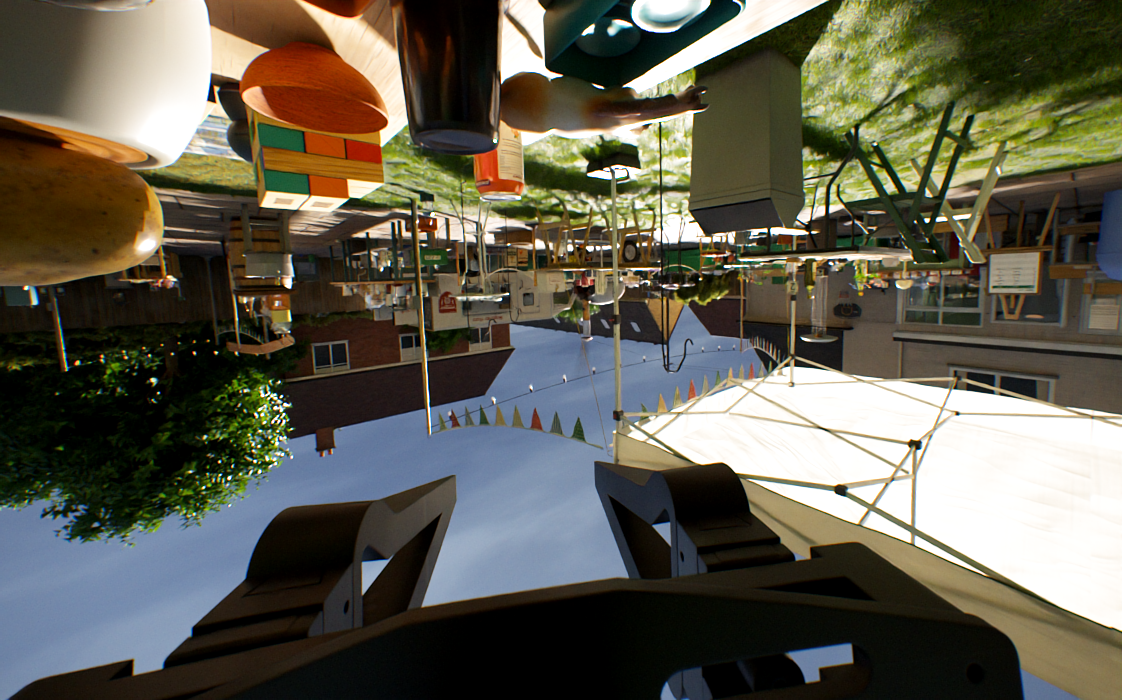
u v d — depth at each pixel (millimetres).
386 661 52
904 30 1472
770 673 76
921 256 2223
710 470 108
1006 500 3228
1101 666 1441
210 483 12710
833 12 1341
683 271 13685
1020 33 1551
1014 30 1528
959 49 1624
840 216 6395
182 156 2699
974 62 1734
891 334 11709
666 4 292
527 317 14356
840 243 10037
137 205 242
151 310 11108
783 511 2169
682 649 58
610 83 398
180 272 10668
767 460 3635
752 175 1578
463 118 299
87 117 219
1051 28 1538
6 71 197
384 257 6915
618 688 57
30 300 7918
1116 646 1417
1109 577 2747
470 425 4032
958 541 3150
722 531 93
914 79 1845
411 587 119
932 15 1386
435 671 53
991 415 3792
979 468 3484
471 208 4847
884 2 1300
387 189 3723
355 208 4661
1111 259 5128
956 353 10725
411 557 128
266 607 76
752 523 96
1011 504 3200
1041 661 1540
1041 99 2125
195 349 13603
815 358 14185
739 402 4348
